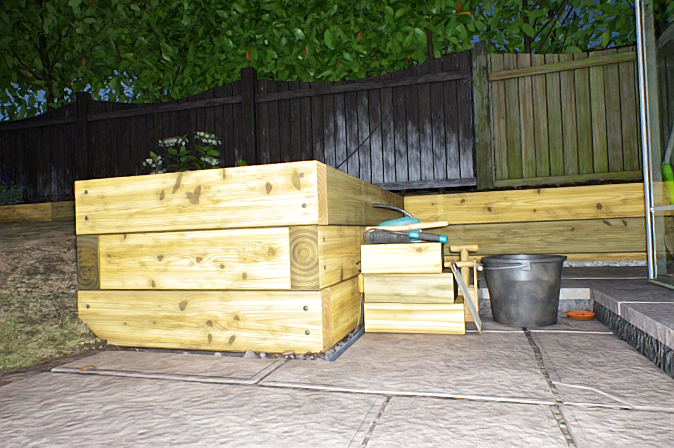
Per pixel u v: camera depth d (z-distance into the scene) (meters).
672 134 1.713
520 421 0.816
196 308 1.547
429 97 3.893
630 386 0.971
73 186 5.003
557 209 2.816
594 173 3.523
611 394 0.934
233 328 1.505
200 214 1.544
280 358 1.345
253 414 0.902
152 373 1.201
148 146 4.722
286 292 1.451
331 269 1.531
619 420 0.808
